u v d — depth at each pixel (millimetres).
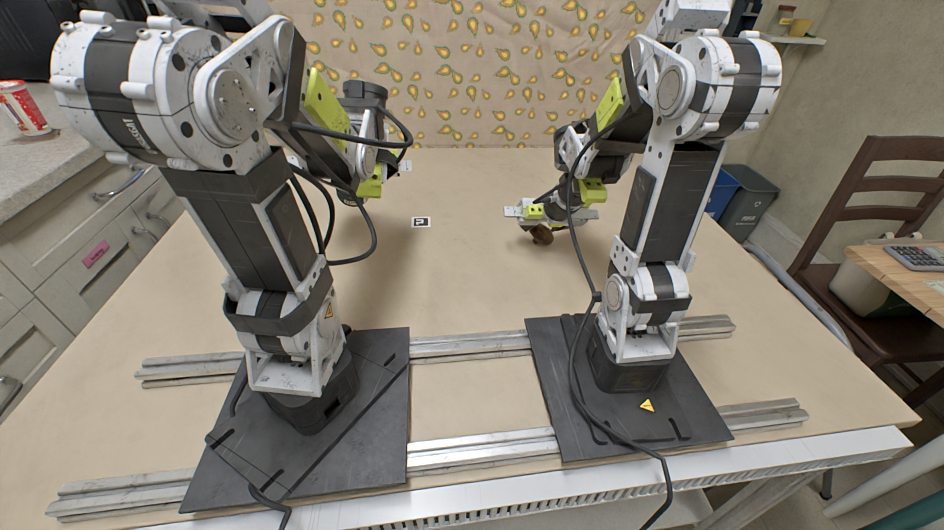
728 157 2398
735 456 509
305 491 411
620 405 501
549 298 713
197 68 223
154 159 236
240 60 247
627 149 513
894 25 1640
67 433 476
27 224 781
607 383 502
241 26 309
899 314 1276
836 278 1343
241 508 427
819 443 530
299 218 339
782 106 2181
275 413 462
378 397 497
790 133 2139
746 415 525
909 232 1419
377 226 856
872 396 591
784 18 1810
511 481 468
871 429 552
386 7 947
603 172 563
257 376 414
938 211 1522
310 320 376
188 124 221
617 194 1039
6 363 740
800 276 1455
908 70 1599
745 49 306
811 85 2009
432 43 1012
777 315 716
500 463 472
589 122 516
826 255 1968
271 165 292
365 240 814
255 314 367
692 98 322
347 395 473
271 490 401
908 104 1604
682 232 419
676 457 503
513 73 1090
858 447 529
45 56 1157
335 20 949
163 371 516
